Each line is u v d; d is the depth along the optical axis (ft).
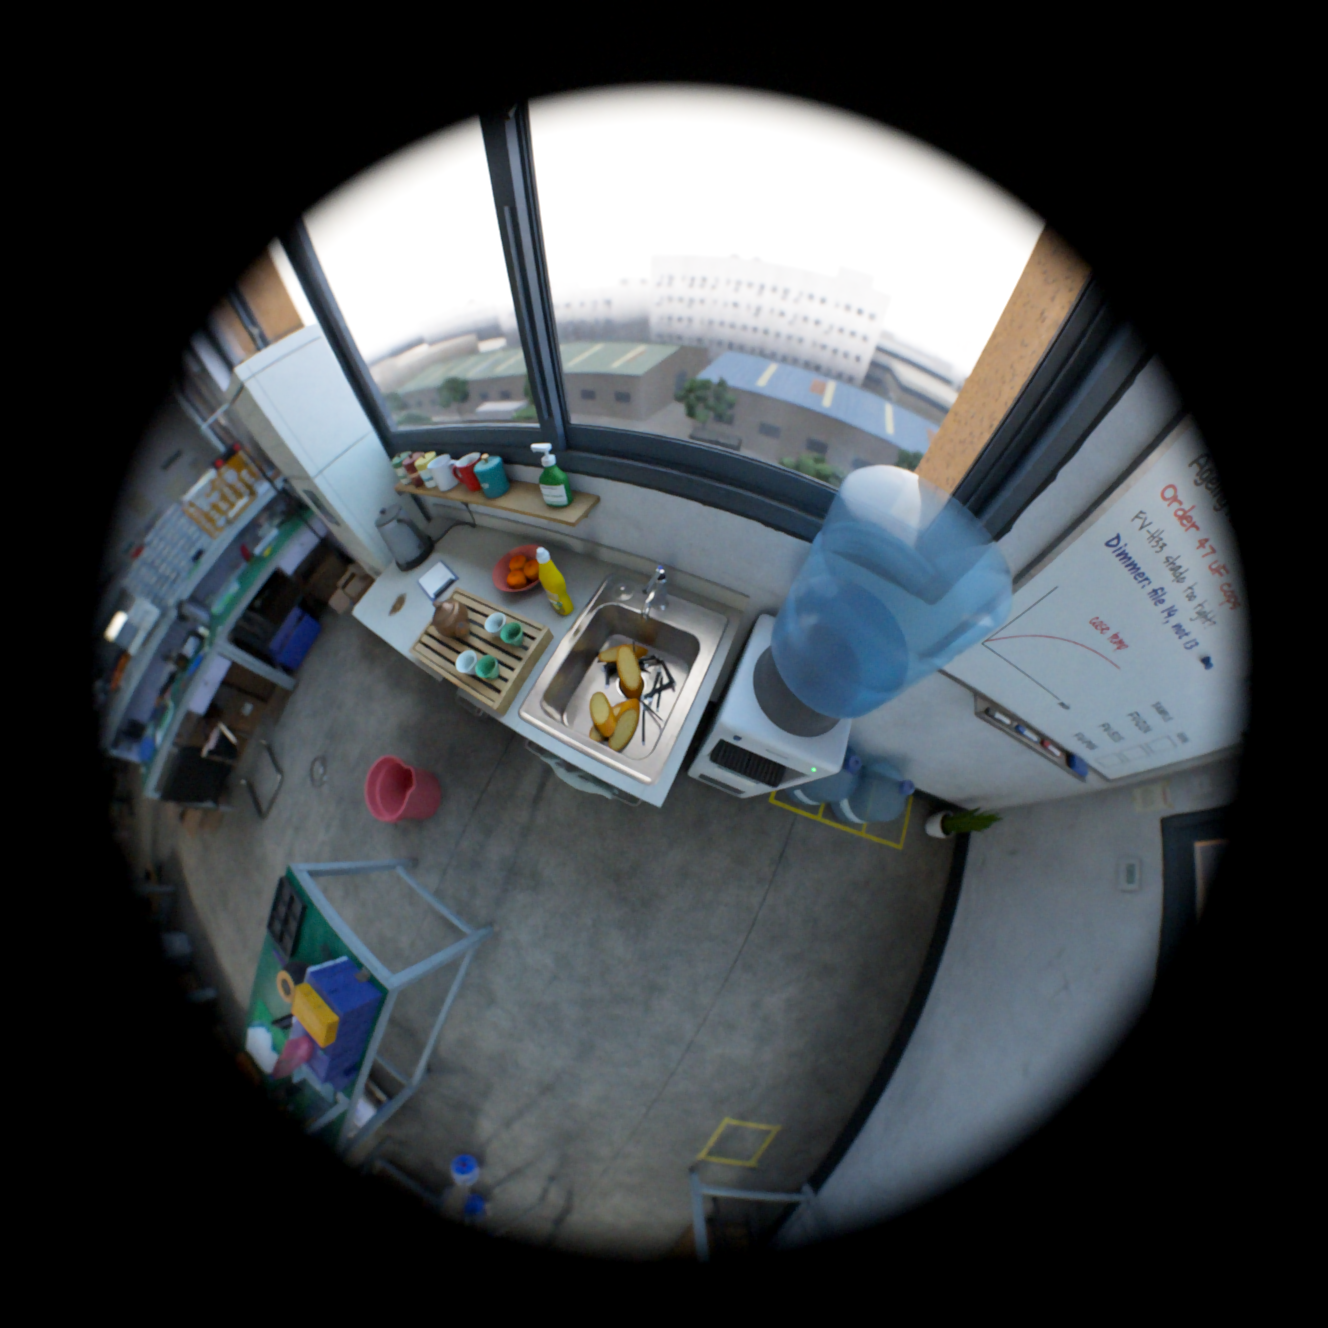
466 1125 1.782
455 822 4.400
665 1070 2.793
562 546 3.179
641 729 2.878
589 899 4.074
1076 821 2.090
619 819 4.629
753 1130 2.133
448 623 2.326
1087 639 1.101
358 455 2.240
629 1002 3.358
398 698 5.264
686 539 2.484
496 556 3.155
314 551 7.490
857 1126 1.813
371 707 5.139
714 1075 2.743
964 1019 2.002
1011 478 0.946
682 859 4.399
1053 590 1.101
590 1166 1.673
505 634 2.438
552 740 2.347
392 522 2.571
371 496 2.678
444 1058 2.437
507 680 2.524
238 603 3.180
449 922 3.651
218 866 2.764
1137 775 1.293
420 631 2.731
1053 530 0.912
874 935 3.735
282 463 1.806
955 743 2.955
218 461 2.110
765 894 4.175
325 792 4.257
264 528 3.937
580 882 4.180
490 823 4.457
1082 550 0.826
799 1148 1.824
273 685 5.065
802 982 3.474
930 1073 1.760
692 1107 2.430
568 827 4.534
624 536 2.746
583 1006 3.277
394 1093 1.771
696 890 4.195
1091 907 1.344
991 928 2.613
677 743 2.374
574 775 2.422
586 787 2.438
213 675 2.877
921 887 4.025
